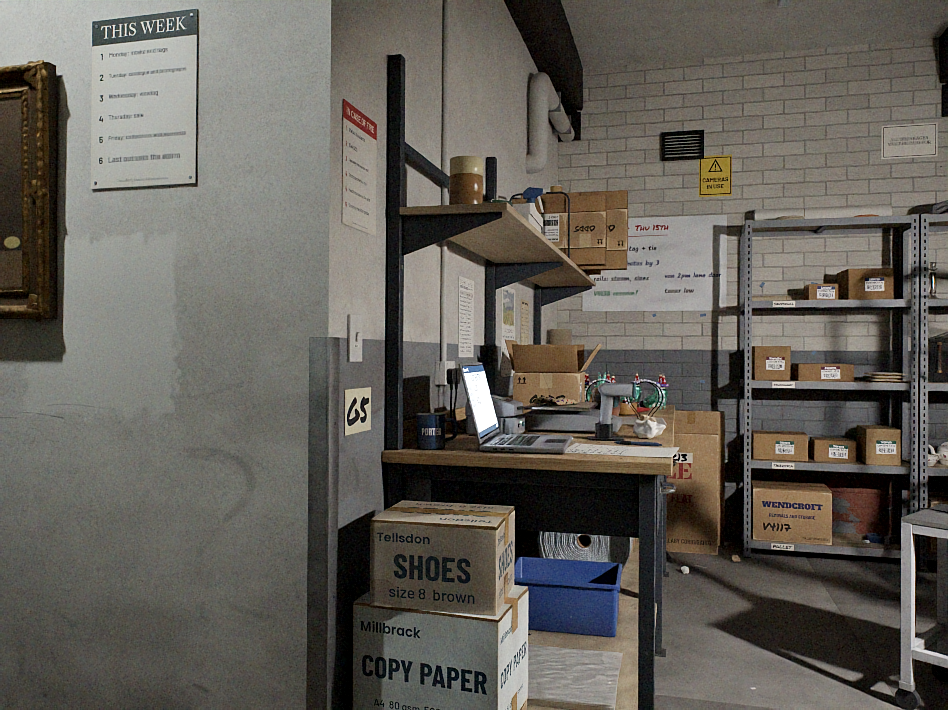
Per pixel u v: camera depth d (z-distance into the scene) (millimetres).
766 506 4435
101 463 1911
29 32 1976
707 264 4836
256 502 1800
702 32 4473
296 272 1777
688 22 4340
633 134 4972
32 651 1961
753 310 4771
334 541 1775
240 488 1811
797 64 4721
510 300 3659
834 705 2556
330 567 1755
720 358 4825
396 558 1761
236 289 1817
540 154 3987
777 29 4424
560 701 2091
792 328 4718
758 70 4778
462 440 2334
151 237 1878
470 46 2939
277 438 1787
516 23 3734
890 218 4239
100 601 1909
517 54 3797
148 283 1879
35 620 1959
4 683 1983
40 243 1905
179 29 1857
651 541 1909
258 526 1798
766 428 4753
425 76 2418
